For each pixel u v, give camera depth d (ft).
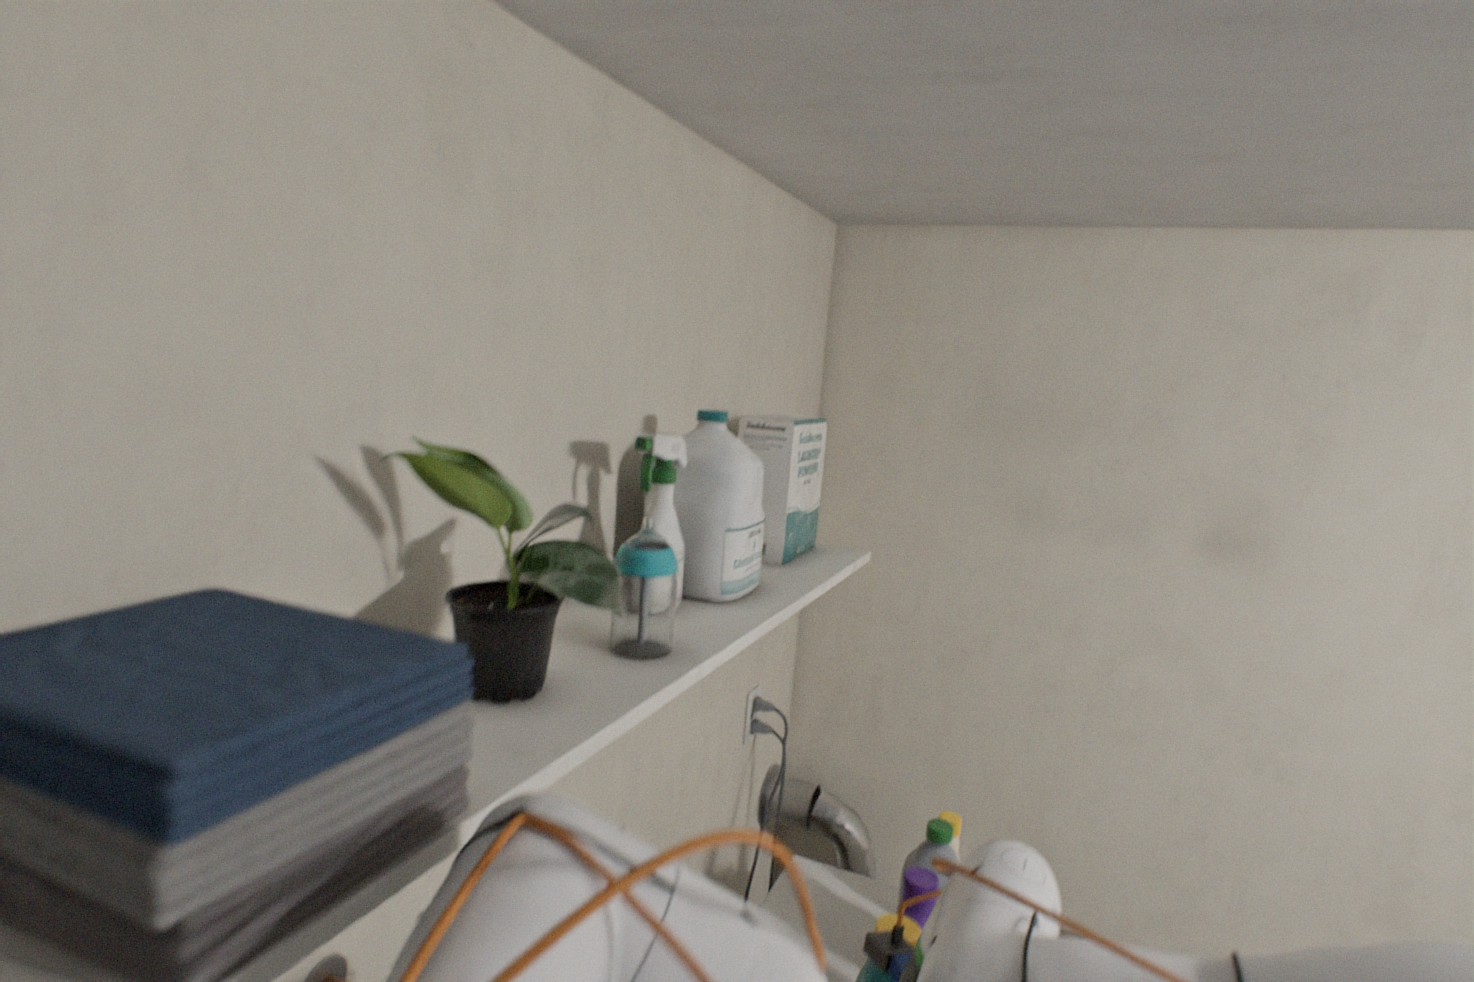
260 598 2.015
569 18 2.776
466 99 2.651
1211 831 5.780
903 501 6.286
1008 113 3.390
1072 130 3.544
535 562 2.540
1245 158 3.741
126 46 1.755
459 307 2.758
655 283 3.897
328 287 2.290
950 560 6.213
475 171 2.733
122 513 1.886
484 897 1.358
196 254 1.951
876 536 6.408
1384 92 2.865
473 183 2.733
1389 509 5.117
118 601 1.906
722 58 3.030
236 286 2.051
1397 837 5.352
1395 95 2.884
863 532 6.443
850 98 3.357
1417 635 5.154
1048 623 6.003
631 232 3.644
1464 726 5.128
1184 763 5.784
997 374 5.892
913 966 2.755
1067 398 5.737
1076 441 5.754
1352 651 5.300
